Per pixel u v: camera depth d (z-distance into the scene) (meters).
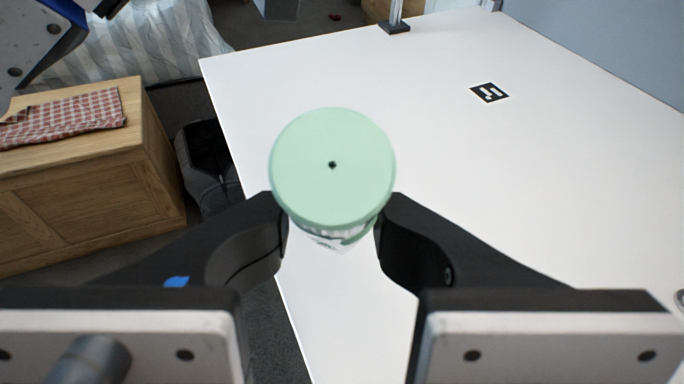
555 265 0.435
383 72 0.732
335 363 0.359
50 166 0.998
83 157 1.015
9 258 1.206
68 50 0.179
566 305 0.060
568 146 0.582
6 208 1.064
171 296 0.060
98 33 1.219
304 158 0.077
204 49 1.362
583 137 0.598
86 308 0.057
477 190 0.517
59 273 1.264
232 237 0.096
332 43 0.815
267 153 0.566
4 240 1.147
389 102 0.662
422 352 0.061
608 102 0.666
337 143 0.078
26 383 0.059
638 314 0.058
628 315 0.058
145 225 1.321
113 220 1.252
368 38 0.833
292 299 0.404
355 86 0.697
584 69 0.745
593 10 0.730
